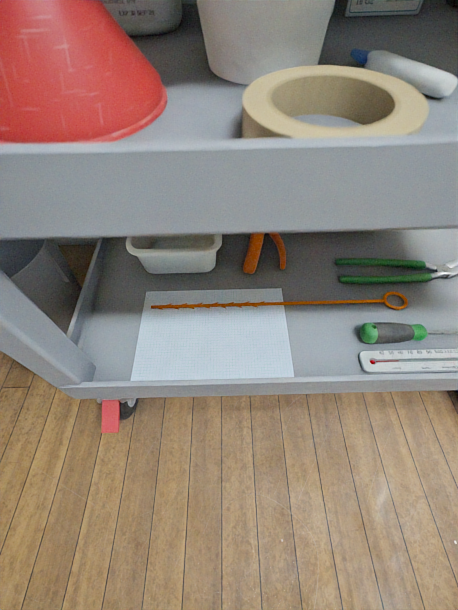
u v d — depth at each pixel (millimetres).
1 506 501
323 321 512
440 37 321
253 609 427
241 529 477
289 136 161
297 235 636
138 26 334
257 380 424
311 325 508
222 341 493
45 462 536
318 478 515
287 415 576
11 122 193
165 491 508
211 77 274
